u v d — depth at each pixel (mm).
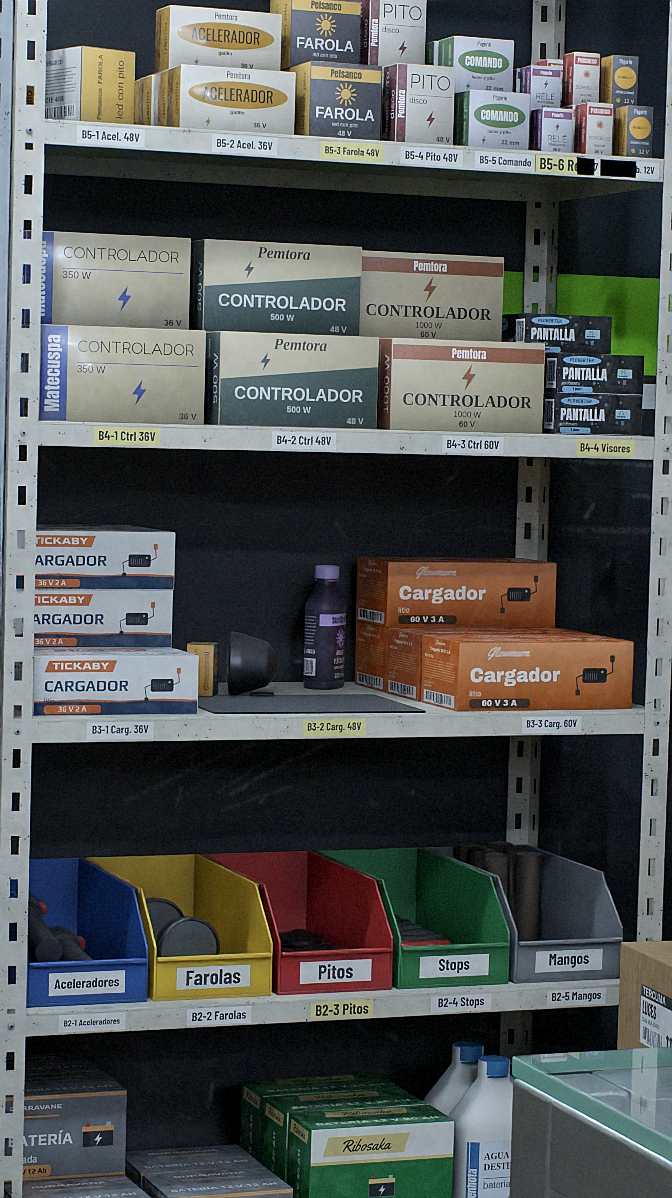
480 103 3434
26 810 3270
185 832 3770
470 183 3841
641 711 3546
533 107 3503
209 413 3374
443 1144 3513
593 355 3511
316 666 3699
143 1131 3779
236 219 3736
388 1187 3492
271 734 3373
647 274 3954
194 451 3737
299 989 3435
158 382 3316
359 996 3437
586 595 3955
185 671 3352
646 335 3959
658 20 3932
